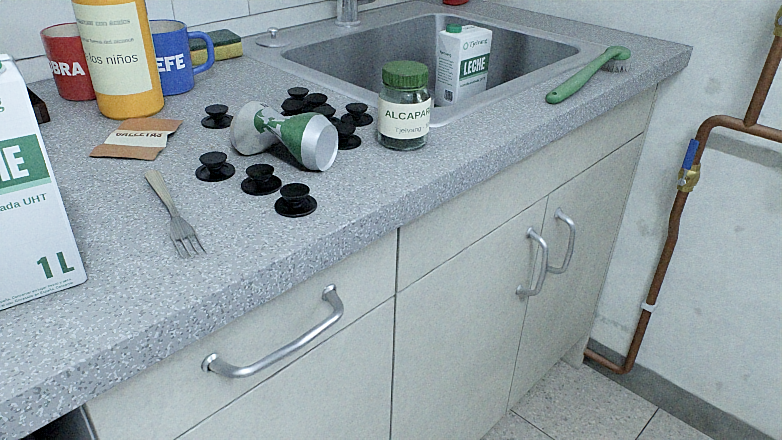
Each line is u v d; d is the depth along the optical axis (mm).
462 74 1151
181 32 833
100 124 774
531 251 1067
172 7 1008
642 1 1196
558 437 1463
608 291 1521
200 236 564
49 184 446
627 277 1466
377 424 895
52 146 717
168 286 501
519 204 952
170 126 762
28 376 414
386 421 913
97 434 516
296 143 648
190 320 488
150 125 763
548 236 1098
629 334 1526
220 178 653
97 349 438
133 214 594
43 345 440
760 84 1048
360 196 634
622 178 1276
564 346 1462
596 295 1490
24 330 452
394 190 647
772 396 1320
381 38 1227
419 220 756
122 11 716
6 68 415
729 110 1160
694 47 1161
